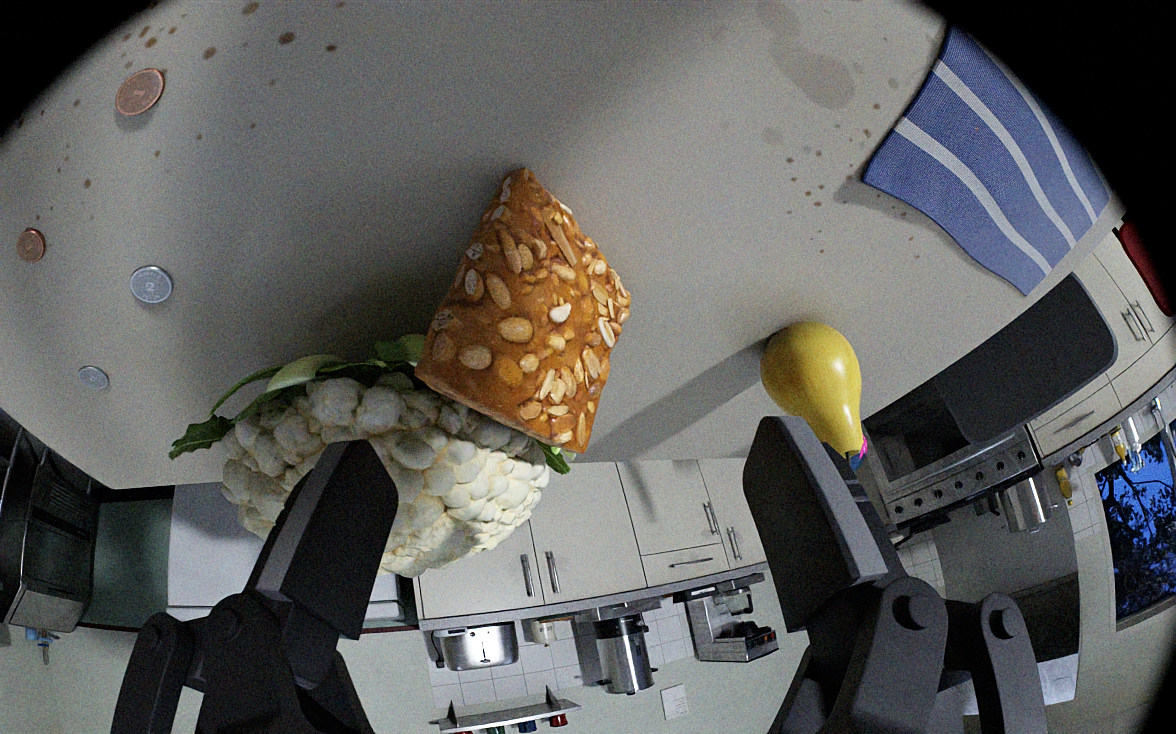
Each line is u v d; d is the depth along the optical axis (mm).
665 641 2044
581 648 1923
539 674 1819
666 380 275
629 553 1568
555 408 147
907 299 182
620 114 87
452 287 106
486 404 120
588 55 62
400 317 178
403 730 1550
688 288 183
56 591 921
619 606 1527
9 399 102
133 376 151
